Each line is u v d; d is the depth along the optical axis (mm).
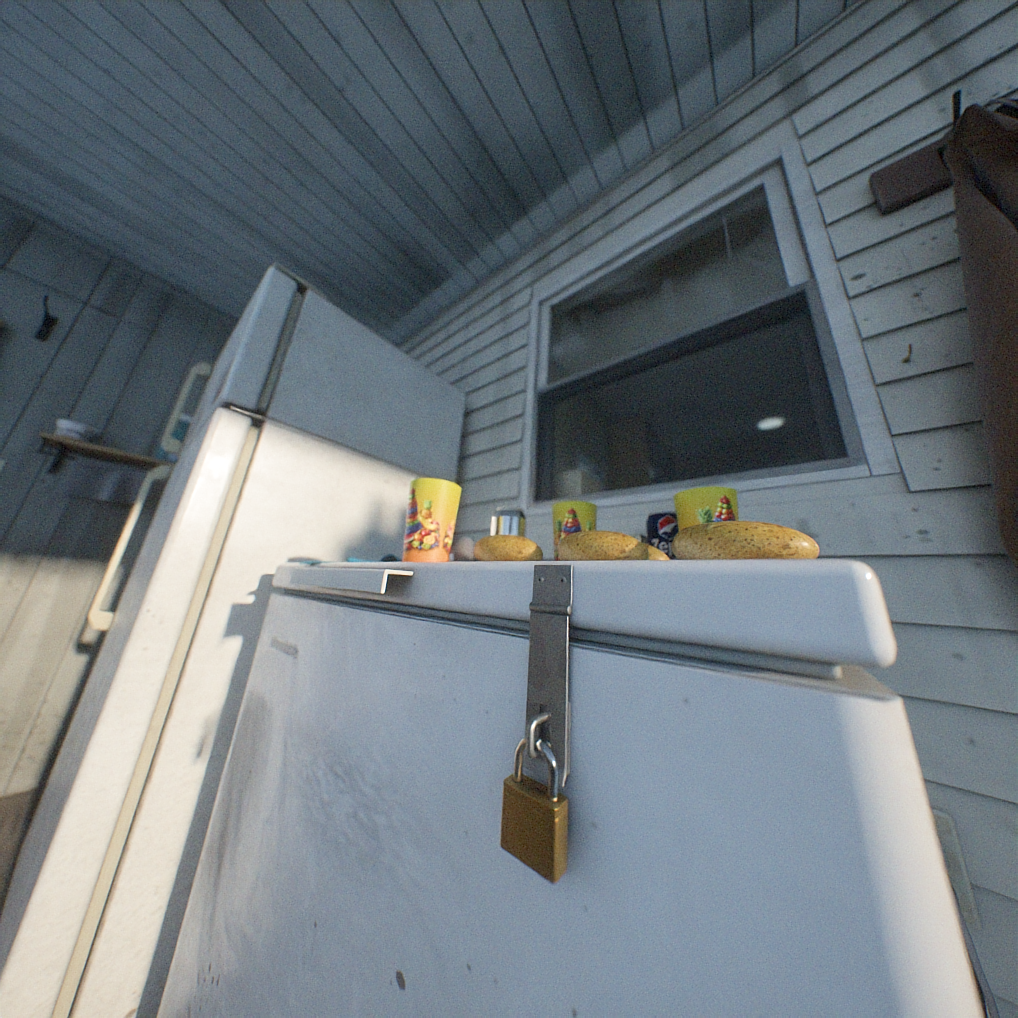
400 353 1037
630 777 177
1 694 1145
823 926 125
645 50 848
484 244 1353
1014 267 398
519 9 800
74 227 1386
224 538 654
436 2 797
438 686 283
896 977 113
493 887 207
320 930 293
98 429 1395
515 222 1265
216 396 724
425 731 278
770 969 130
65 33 878
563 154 1060
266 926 345
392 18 823
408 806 268
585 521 523
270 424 728
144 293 1560
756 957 133
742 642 164
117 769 504
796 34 815
